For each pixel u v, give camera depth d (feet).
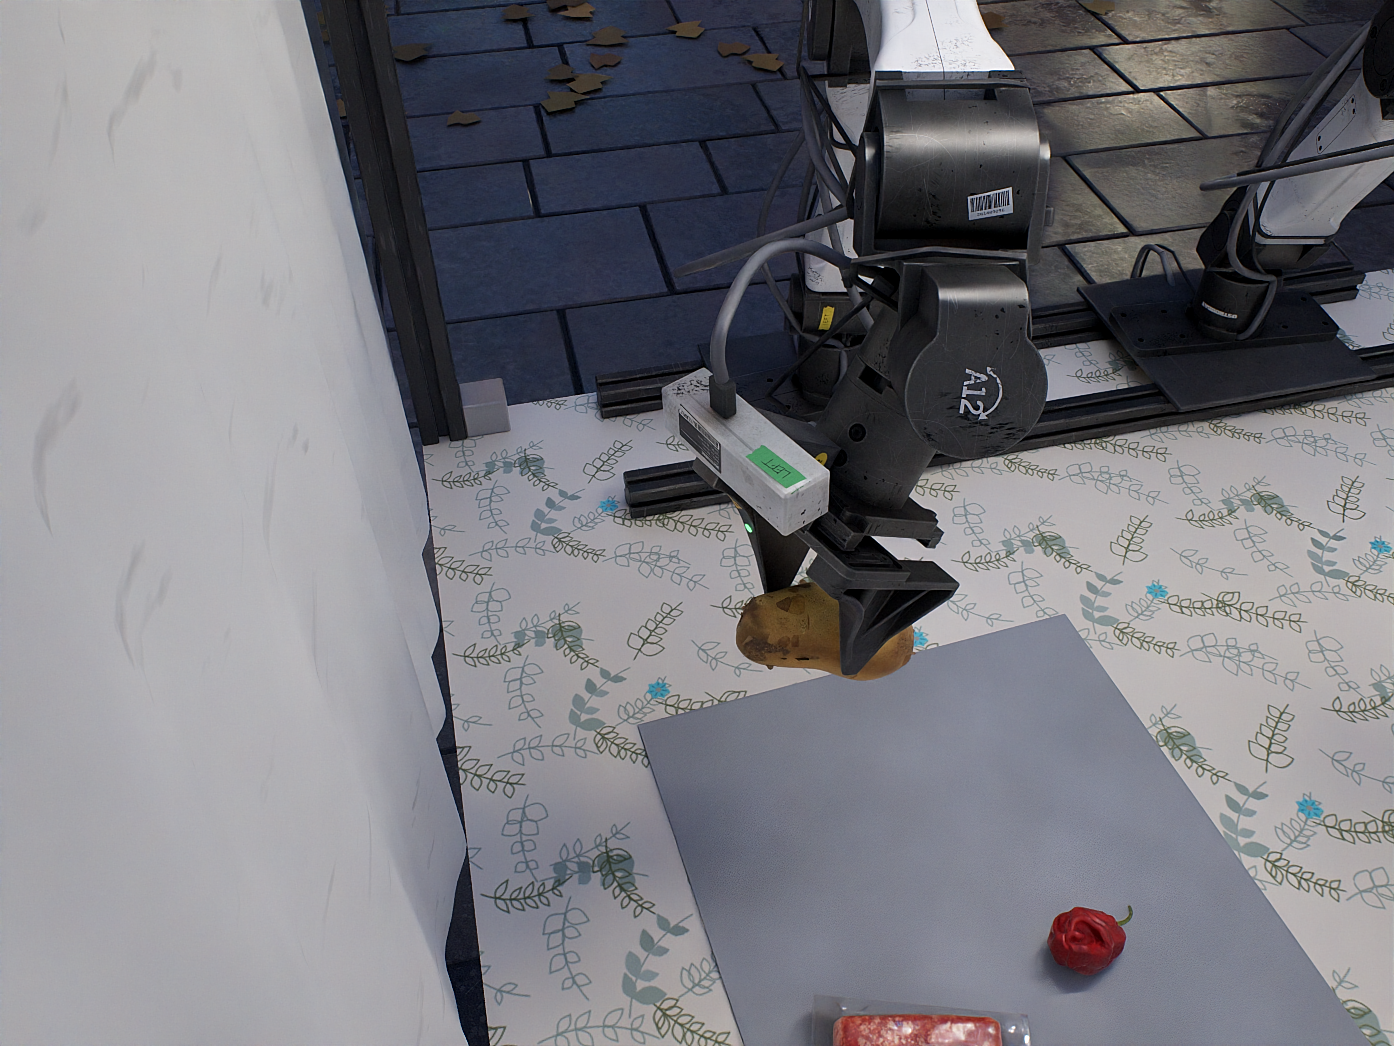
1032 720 2.699
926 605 1.969
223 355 1.178
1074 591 2.995
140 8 1.029
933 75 1.709
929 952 2.306
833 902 2.383
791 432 1.689
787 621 2.047
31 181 0.660
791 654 2.052
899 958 2.298
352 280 2.471
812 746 2.653
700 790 2.574
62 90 0.749
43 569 0.562
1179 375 3.438
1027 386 1.521
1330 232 3.094
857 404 1.784
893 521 1.812
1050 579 3.026
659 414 3.519
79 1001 0.564
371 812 1.470
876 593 1.904
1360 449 3.377
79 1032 0.553
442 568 3.073
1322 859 2.453
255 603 1.022
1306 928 2.345
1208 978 2.263
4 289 0.630
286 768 1.071
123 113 0.960
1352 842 2.480
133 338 0.796
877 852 2.462
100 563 0.721
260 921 0.833
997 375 1.516
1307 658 2.834
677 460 3.370
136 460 0.781
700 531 3.163
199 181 1.153
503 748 2.669
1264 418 3.480
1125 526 3.161
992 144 1.615
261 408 1.319
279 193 1.675
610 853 2.478
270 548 1.259
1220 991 2.245
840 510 1.770
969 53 1.730
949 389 1.524
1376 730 2.683
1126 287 3.769
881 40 1.799
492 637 2.904
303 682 1.170
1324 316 3.588
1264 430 3.441
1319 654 2.842
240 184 1.264
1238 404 3.465
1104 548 3.103
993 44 1.746
